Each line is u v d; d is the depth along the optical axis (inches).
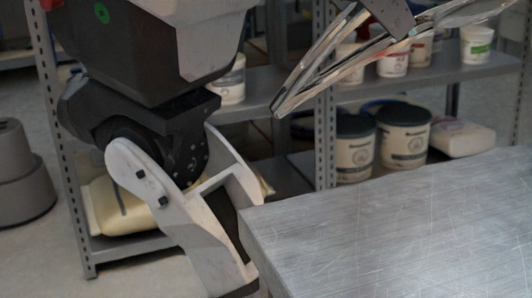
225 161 39.09
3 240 89.23
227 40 32.71
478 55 89.99
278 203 28.83
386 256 24.31
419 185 29.77
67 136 71.63
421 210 27.52
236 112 77.08
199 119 35.80
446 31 164.74
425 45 88.89
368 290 22.35
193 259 37.54
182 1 27.52
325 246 25.23
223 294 37.10
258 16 206.20
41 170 95.35
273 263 24.29
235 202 38.54
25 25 180.26
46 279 79.59
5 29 178.55
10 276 80.47
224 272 36.13
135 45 29.24
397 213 27.40
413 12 108.39
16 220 92.14
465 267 23.29
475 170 30.95
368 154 91.41
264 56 100.21
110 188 84.55
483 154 32.67
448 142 96.30
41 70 66.06
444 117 106.51
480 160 32.00
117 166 36.12
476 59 90.35
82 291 76.88
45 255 85.03
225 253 35.32
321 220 27.19
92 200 85.71
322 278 23.20
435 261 23.79
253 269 36.69
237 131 105.73
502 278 22.47
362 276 23.17
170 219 35.56
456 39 105.39
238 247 38.20
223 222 37.79
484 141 98.42
